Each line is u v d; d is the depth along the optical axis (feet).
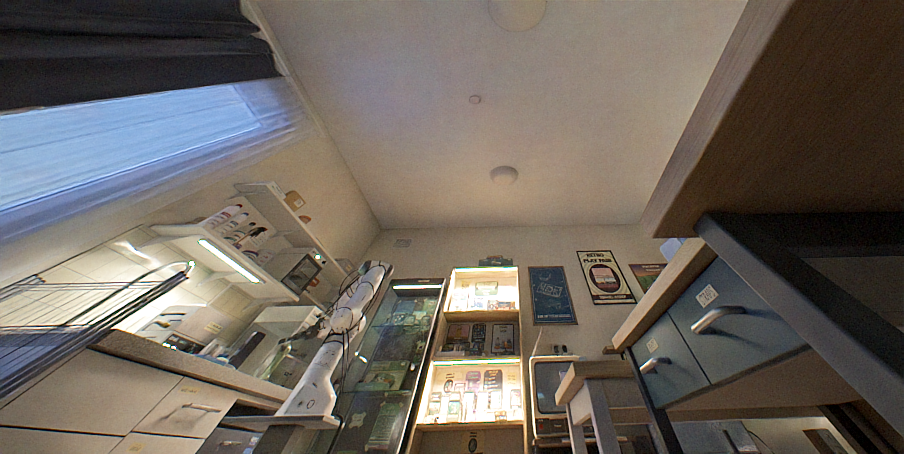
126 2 3.210
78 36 2.897
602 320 6.646
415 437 4.304
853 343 0.386
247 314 4.870
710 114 0.533
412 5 5.282
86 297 3.032
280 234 5.473
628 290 7.458
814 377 0.990
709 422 4.566
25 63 2.596
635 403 1.678
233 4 4.492
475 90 6.497
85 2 2.923
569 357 4.994
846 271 0.780
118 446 2.260
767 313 0.828
